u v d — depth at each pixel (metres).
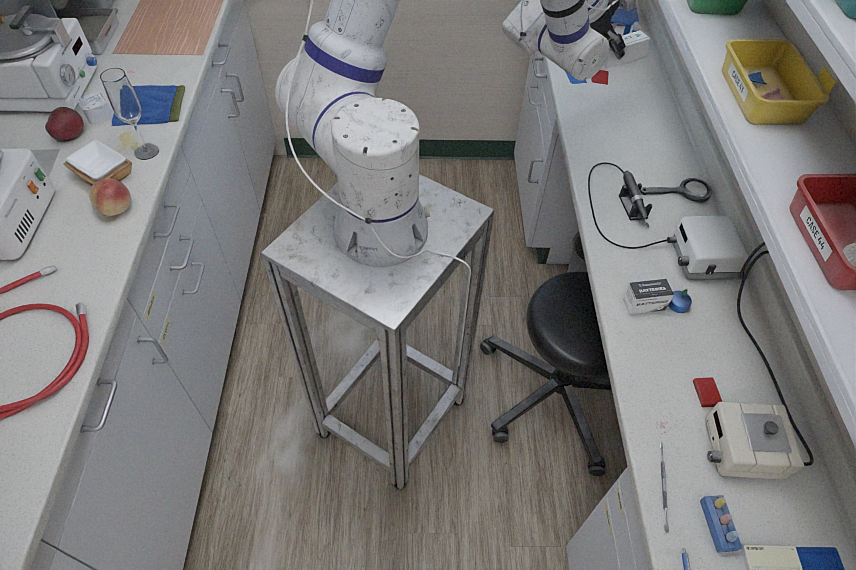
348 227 1.228
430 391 2.122
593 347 1.661
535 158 2.219
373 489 1.915
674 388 1.251
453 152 2.819
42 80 1.491
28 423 1.074
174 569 1.612
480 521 1.863
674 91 1.840
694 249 1.372
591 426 2.055
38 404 1.096
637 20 1.852
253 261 2.452
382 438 2.016
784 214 0.997
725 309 1.372
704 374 1.272
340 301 1.216
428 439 1.903
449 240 1.305
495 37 2.365
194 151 1.732
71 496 1.125
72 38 1.560
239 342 2.225
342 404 2.086
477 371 2.172
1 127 1.545
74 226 1.351
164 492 1.543
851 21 0.865
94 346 1.170
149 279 1.446
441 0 2.247
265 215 2.603
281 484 1.919
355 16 1.096
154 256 1.473
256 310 2.311
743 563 1.052
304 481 1.926
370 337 2.249
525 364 2.093
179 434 1.639
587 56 1.295
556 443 2.017
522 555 1.807
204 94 1.810
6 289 1.235
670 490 1.125
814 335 0.859
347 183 1.128
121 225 1.355
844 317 0.876
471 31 2.345
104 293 1.244
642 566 1.149
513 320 2.305
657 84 1.874
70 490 1.121
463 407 2.088
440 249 1.290
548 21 1.256
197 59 1.736
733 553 1.061
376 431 2.030
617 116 1.777
